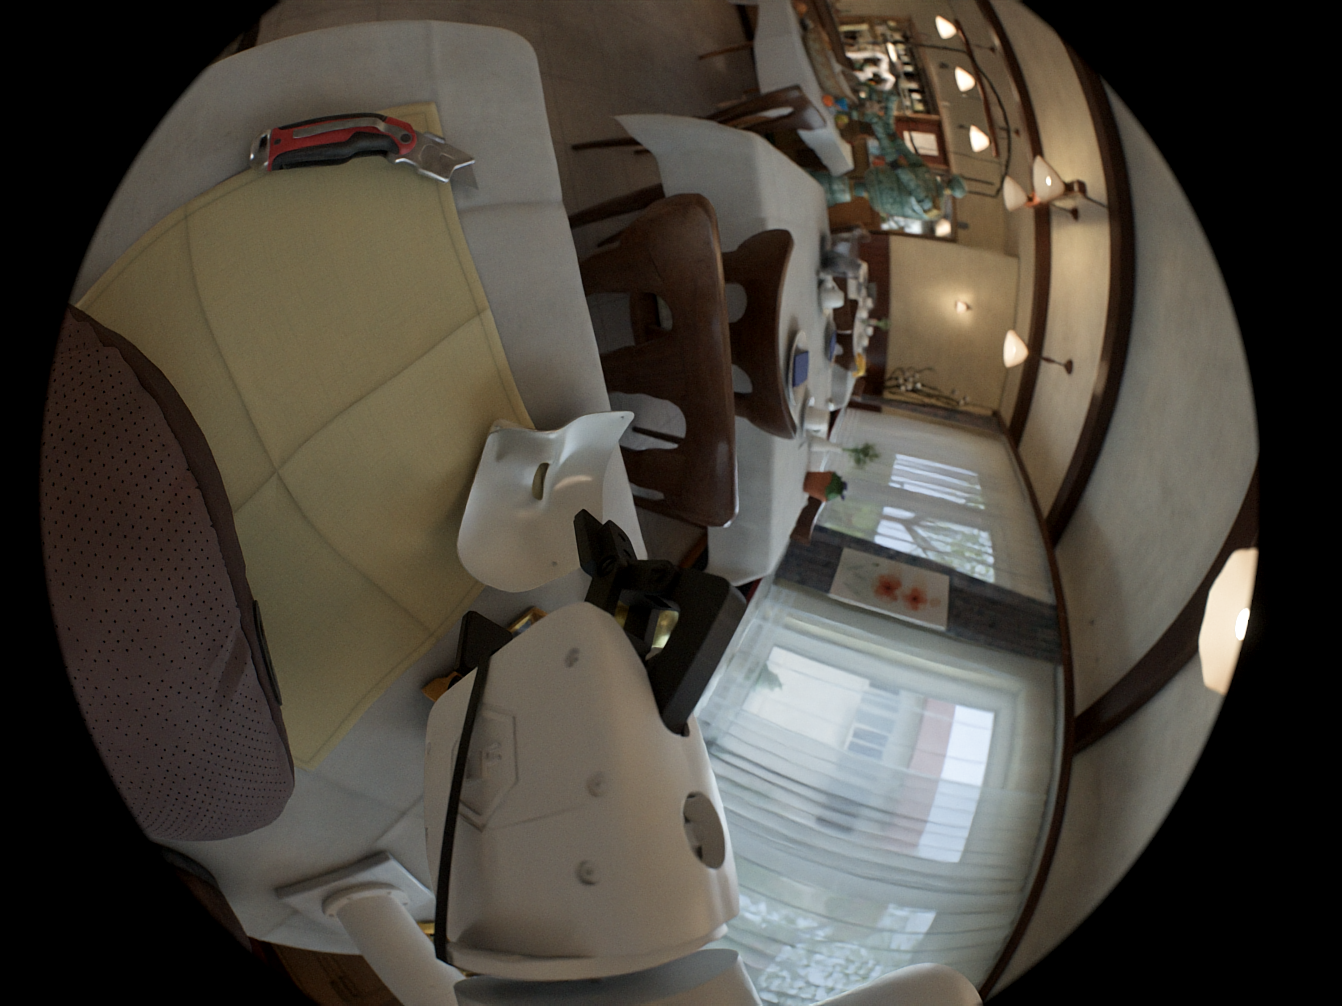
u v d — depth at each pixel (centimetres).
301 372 13.7
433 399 21.5
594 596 12.1
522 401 27.8
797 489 126.0
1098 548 98.2
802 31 67.5
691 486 54.6
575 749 6.7
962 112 156.6
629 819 5.1
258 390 11.6
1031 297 198.2
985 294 262.0
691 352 46.4
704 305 40.8
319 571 16.6
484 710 9.1
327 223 11.6
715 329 42.7
